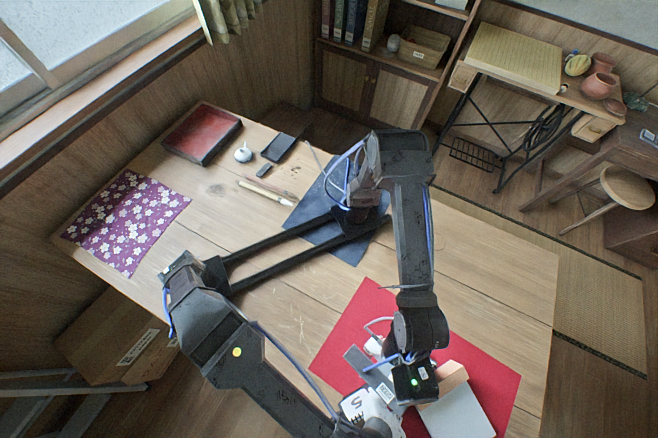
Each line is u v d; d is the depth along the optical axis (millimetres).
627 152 1121
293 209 826
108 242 745
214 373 310
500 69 1139
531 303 722
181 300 364
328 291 713
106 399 943
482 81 1596
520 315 705
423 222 345
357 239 786
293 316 679
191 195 832
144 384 1136
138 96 824
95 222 772
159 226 776
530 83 1124
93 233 755
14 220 661
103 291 1036
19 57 595
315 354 640
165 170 873
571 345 1340
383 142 369
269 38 1267
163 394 1161
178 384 1183
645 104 1190
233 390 1186
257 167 896
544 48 1246
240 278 718
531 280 753
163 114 937
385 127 1910
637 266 1575
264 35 1225
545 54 1220
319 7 1453
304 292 709
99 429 1084
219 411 1145
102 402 933
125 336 922
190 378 1198
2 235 649
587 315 1414
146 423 1106
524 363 648
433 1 1197
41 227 729
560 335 1358
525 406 604
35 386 740
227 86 1164
